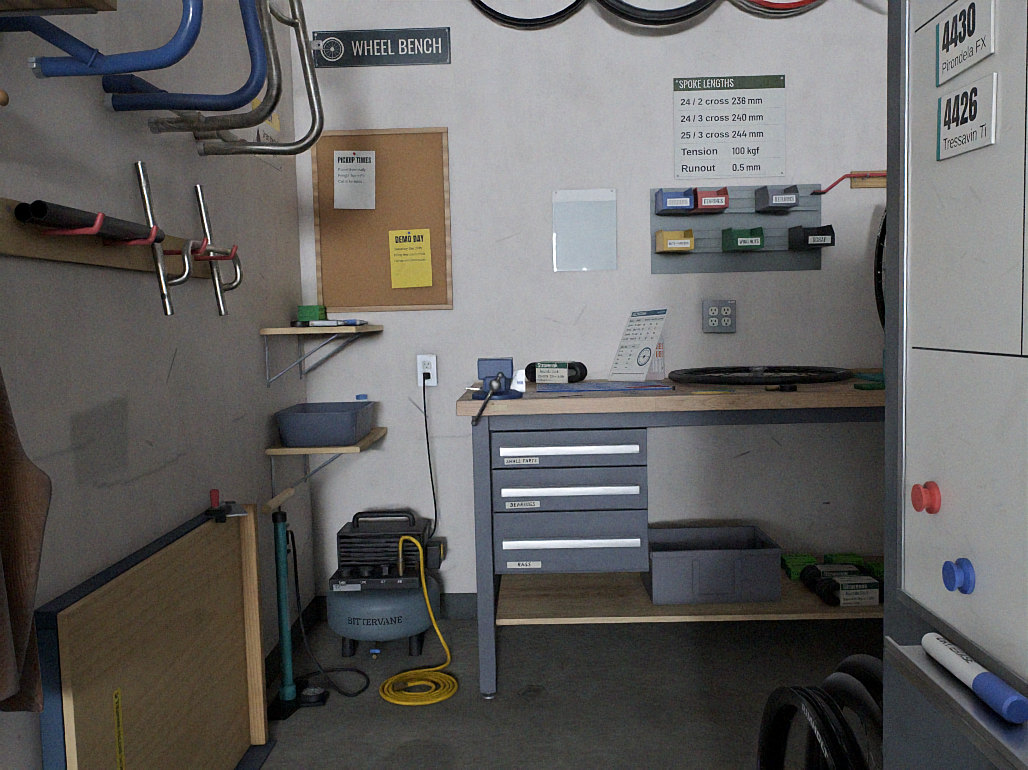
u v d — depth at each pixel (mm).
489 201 3274
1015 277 621
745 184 3252
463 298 3304
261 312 2820
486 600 2644
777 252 3265
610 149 3251
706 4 3031
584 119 3245
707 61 3220
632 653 3005
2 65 1467
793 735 2394
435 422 3342
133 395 1914
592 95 3237
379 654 3054
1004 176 632
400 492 3365
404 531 3074
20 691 1293
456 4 3222
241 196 2654
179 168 2193
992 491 659
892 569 882
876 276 3138
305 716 2586
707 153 3242
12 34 1498
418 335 3318
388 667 2937
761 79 3218
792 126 3232
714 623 3275
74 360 1673
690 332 3297
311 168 3277
